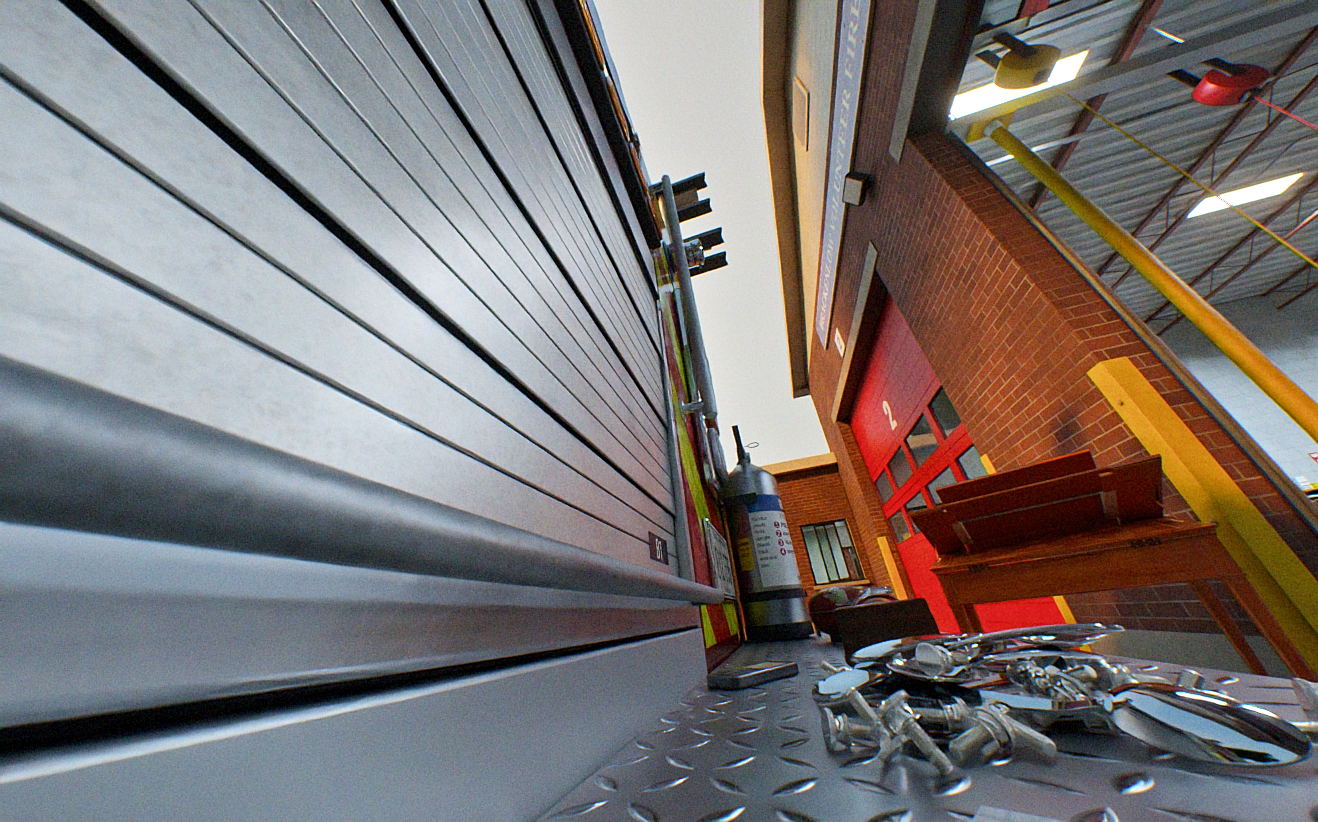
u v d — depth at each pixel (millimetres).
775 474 7930
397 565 80
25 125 83
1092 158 4118
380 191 179
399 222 187
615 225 641
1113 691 168
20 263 79
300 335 135
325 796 93
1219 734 135
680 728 270
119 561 68
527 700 173
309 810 89
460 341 222
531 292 311
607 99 676
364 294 165
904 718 171
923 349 3231
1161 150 4069
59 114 89
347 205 159
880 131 3047
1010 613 3106
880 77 2842
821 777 169
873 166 3313
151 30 105
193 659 74
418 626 125
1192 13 2999
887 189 3176
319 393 138
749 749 215
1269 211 4834
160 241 103
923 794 143
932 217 2657
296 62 148
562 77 500
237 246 121
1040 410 2079
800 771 178
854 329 4802
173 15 110
